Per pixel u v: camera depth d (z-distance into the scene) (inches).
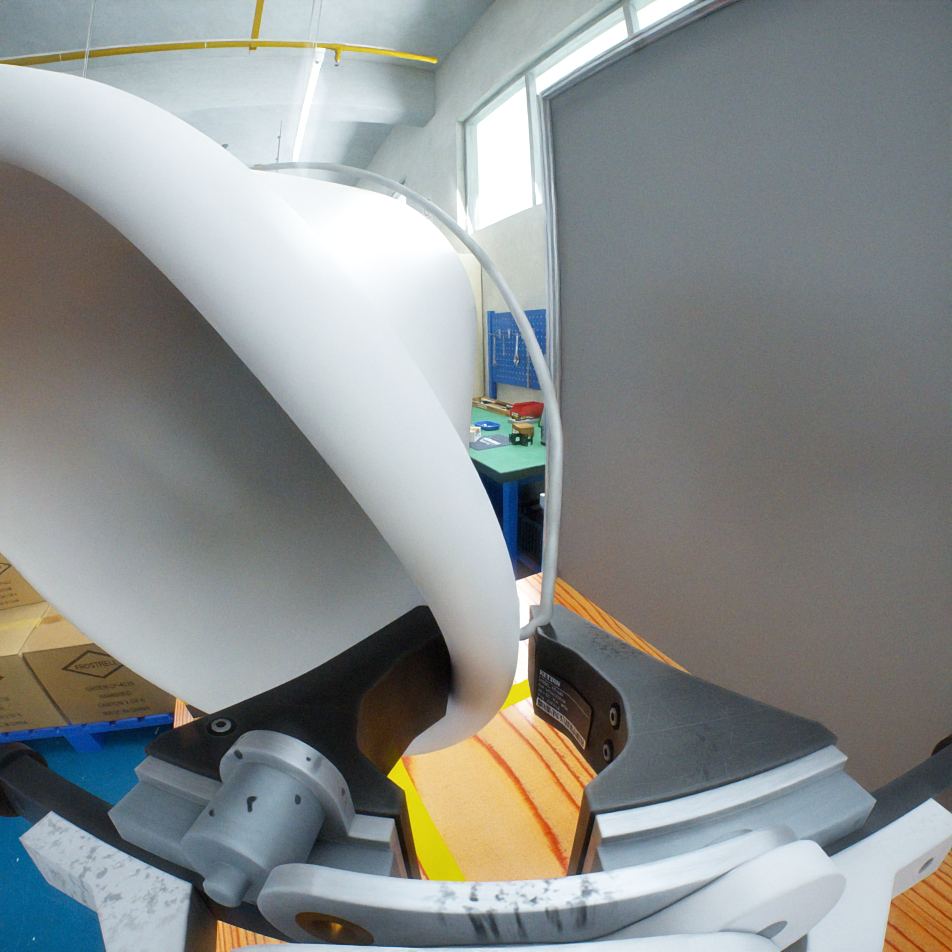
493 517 2.70
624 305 22.40
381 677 2.88
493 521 2.68
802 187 10.90
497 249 98.06
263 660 8.35
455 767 17.06
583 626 3.82
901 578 10.30
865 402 11.33
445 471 2.15
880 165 7.57
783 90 9.37
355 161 183.25
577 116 20.49
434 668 3.65
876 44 5.34
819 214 10.75
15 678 25.46
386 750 2.83
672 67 13.29
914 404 9.35
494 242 98.53
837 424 12.70
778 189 11.93
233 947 6.55
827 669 13.41
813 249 11.61
